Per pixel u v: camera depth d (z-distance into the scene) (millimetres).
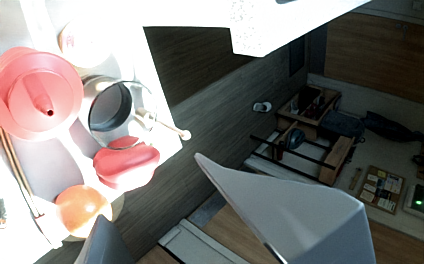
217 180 80
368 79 2307
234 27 236
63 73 113
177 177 1621
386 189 1771
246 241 1644
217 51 1471
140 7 313
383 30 1885
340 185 1916
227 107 1775
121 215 1331
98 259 78
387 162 2018
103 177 280
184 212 1840
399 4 1621
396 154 2074
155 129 382
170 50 1198
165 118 391
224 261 1529
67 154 276
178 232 1752
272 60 2034
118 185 288
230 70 1642
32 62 97
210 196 2030
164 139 406
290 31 265
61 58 110
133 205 1384
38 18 190
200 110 1558
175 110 1388
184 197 1768
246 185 69
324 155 2231
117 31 270
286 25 253
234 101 1816
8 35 171
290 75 2411
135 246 1520
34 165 242
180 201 1746
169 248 1653
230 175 79
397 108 2248
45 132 107
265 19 218
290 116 2405
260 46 231
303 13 275
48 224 268
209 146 1779
